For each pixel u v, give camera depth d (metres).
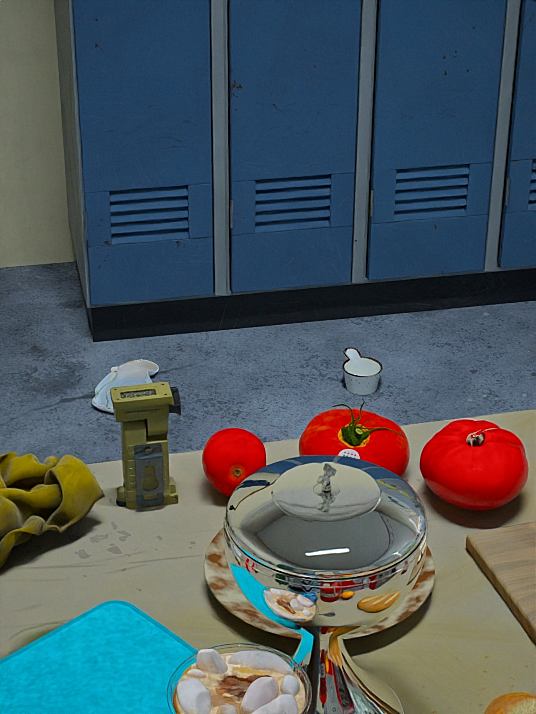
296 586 0.986
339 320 3.278
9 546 1.284
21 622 1.239
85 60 2.826
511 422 1.518
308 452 1.396
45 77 3.297
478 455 1.343
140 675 1.179
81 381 3.040
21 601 1.263
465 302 3.328
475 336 3.218
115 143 2.920
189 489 1.410
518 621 1.244
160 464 1.356
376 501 1.020
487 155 3.102
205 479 1.425
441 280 3.287
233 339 3.199
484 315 3.303
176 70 2.872
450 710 1.150
